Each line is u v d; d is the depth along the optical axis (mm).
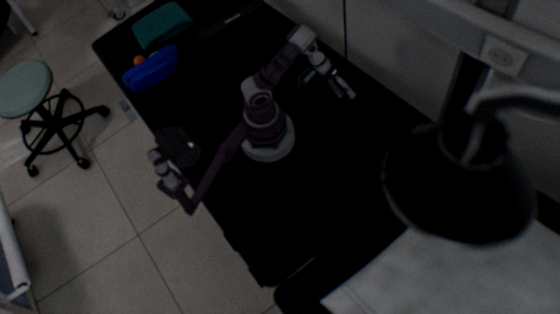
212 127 1394
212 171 1136
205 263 1778
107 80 2725
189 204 1058
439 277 814
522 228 487
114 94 2625
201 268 1770
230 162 1287
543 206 897
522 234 496
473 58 1000
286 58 1029
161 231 1948
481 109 424
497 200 473
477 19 882
